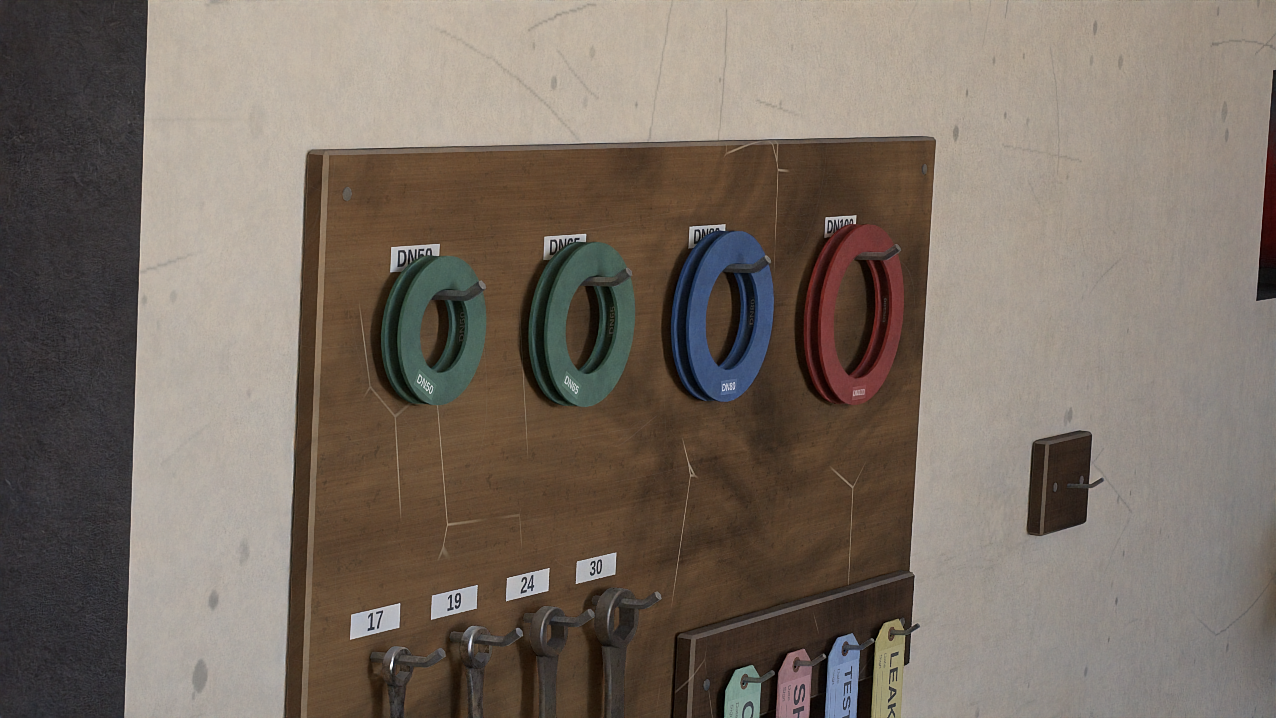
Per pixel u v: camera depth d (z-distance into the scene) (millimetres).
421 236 2255
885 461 2943
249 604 2156
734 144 2635
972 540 3177
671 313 2573
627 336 2461
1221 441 3768
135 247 2021
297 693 2194
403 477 2266
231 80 2082
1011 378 3219
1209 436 3731
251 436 2139
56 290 2058
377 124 2228
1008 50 3131
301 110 2150
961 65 3042
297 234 2160
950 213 3054
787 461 2774
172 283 2051
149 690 2073
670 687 2635
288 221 2150
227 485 2122
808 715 2788
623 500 2537
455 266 2245
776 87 2727
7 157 2071
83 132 2036
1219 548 3800
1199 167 3614
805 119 2778
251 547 2152
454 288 2247
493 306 2345
